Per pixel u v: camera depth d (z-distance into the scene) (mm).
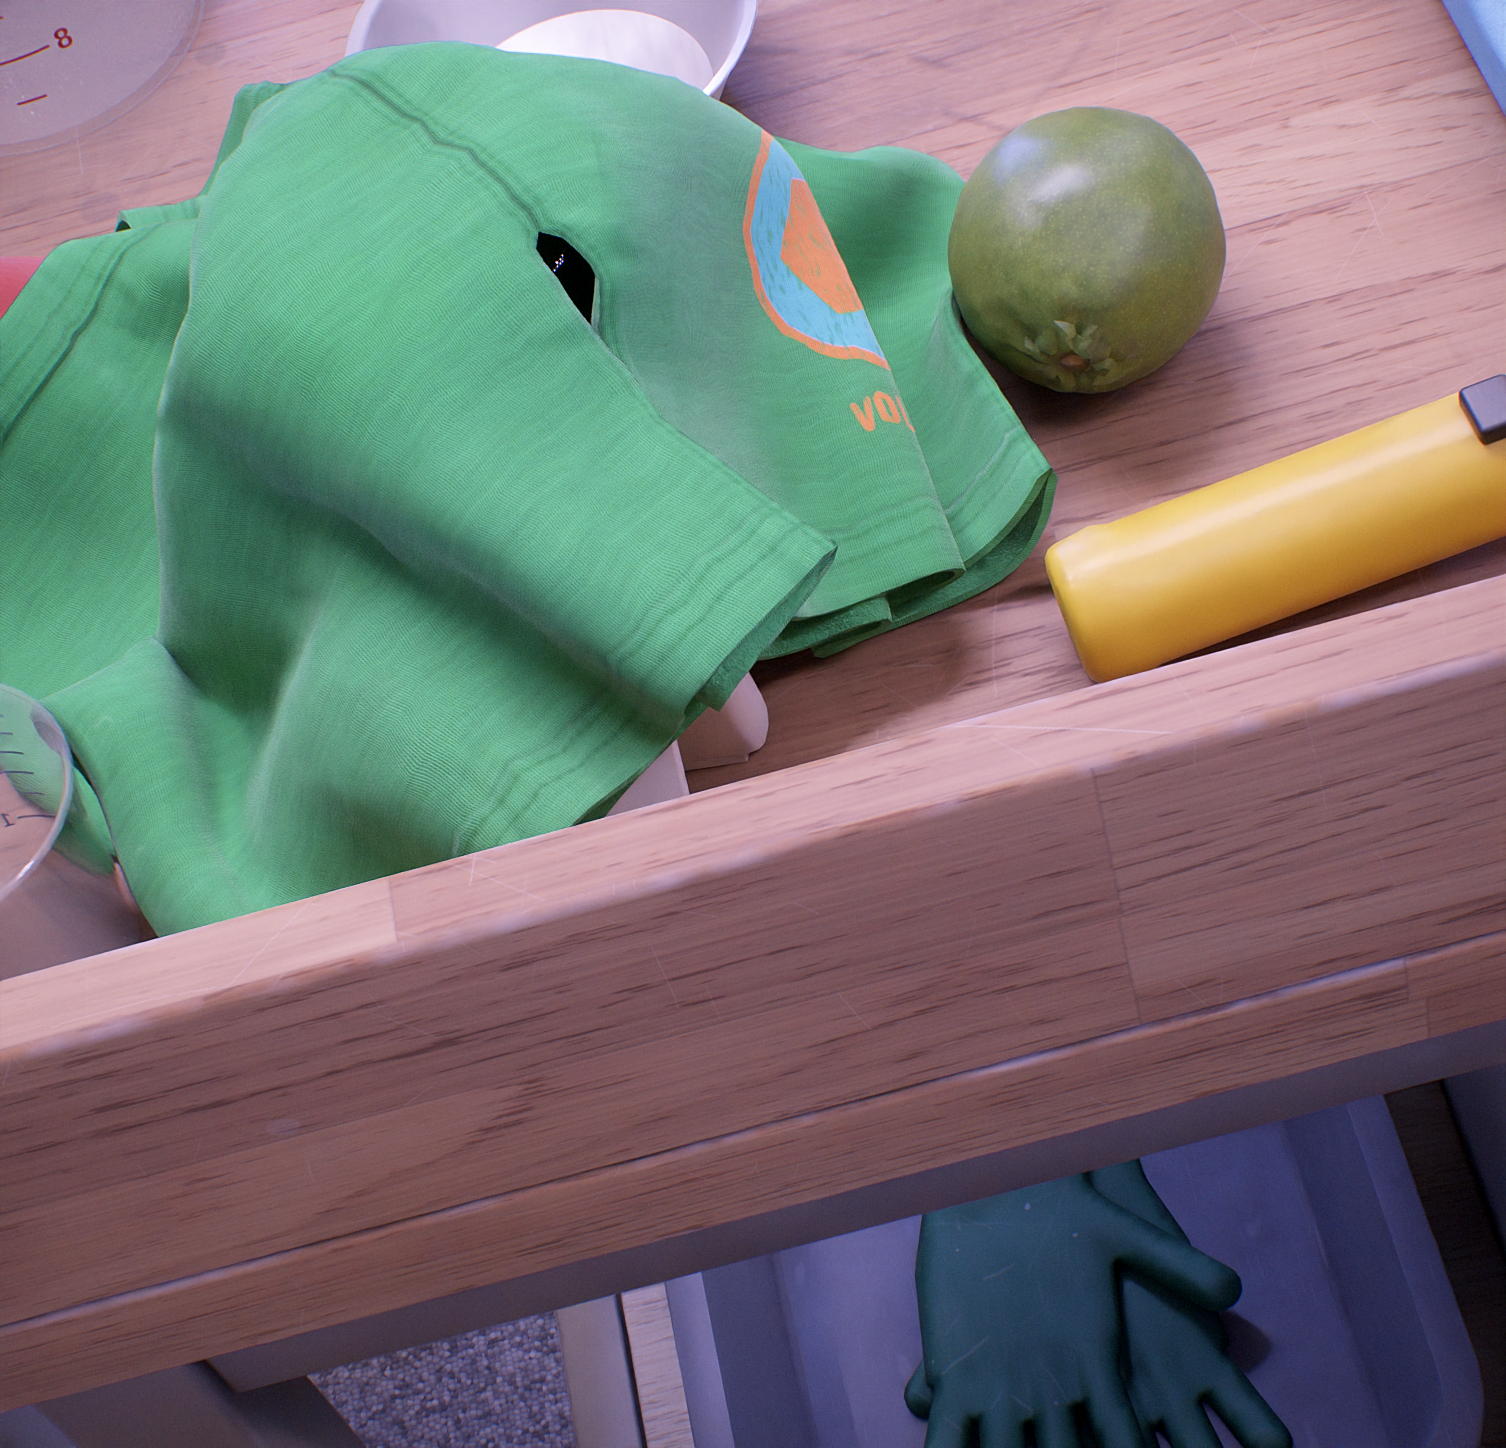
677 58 818
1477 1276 1316
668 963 577
